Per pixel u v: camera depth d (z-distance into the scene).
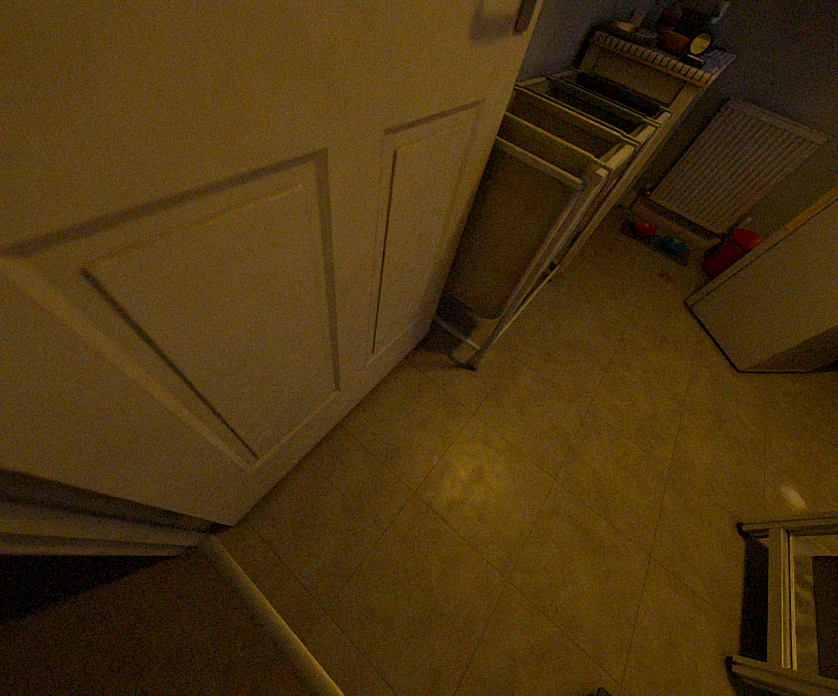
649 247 2.042
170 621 0.677
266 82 0.250
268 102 0.261
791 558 0.877
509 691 0.716
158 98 0.205
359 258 0.516
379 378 1.064
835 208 1.201
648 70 1.048
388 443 0.987
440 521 0.889
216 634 0.679
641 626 0.837
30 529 0.360
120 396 0.312
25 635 0.628
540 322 1.439
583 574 0.882
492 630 0.773
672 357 1.476
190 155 0.238
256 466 0.682
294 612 0.723
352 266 0.513
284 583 0.748
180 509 0.531
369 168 0.407
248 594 0.724
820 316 1.233
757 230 1.973
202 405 0.428
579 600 0.844
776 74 1.602
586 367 1.334
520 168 0.705
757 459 1.230
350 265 0.506
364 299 0.619
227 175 0.269
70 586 0.678
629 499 1.034
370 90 0.336
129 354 0.300
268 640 0.689
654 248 2.047
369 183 0.424
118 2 0.170
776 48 1.559
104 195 0.212
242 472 0.640
